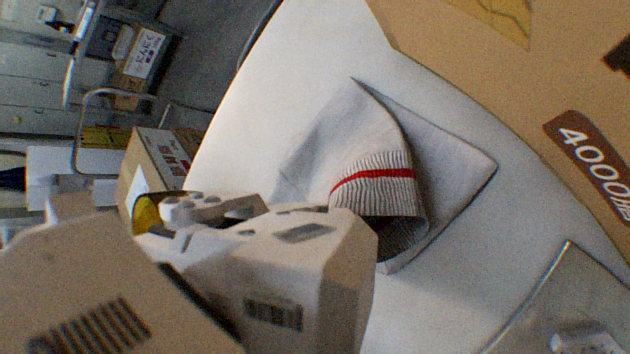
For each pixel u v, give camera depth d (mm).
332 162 205
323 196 200
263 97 248
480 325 159
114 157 1558
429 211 173
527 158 147
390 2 107
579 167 91
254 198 93
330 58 216
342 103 200
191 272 52
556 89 65
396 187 144
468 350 162
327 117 205
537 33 51
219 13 1524
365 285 54
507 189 155
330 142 208
